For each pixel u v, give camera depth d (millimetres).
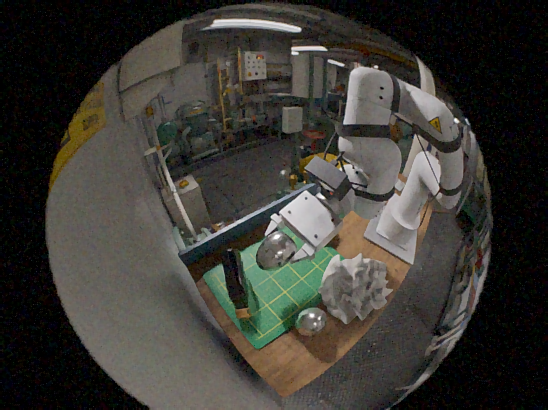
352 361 807
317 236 300
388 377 609
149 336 117
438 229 1519
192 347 203
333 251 445
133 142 555
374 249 444
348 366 785
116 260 141
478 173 1052
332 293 364
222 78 1785
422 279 1138
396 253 418
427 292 1035
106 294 88
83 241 82
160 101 715
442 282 1047
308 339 304
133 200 332
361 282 376
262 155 2529
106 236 137
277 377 246
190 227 878
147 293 185
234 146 2547
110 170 207
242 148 2589
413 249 420
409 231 388
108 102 179
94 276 82
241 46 1760
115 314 85
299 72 1076
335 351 277
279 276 405
